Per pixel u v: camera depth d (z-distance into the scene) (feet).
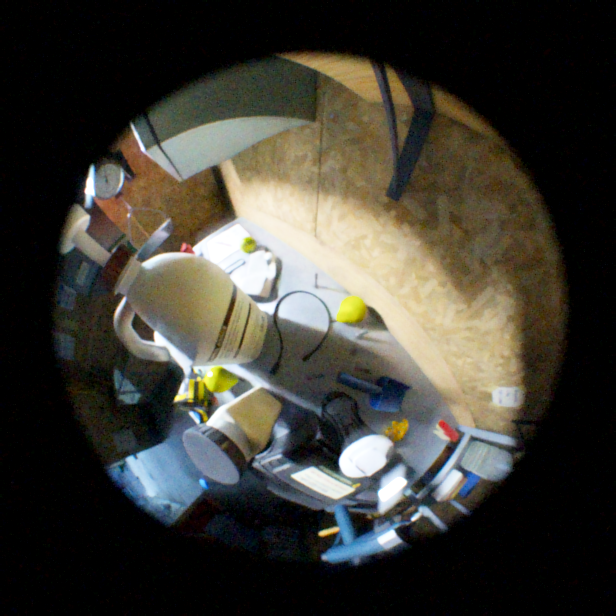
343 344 0.888
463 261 0.240
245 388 0.734
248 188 1.054
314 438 0.417
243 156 0.534
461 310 0.351
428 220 0.285
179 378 2.815
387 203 0.384
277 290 1.058
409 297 0.675
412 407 0.636
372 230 0.582
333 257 0.886
